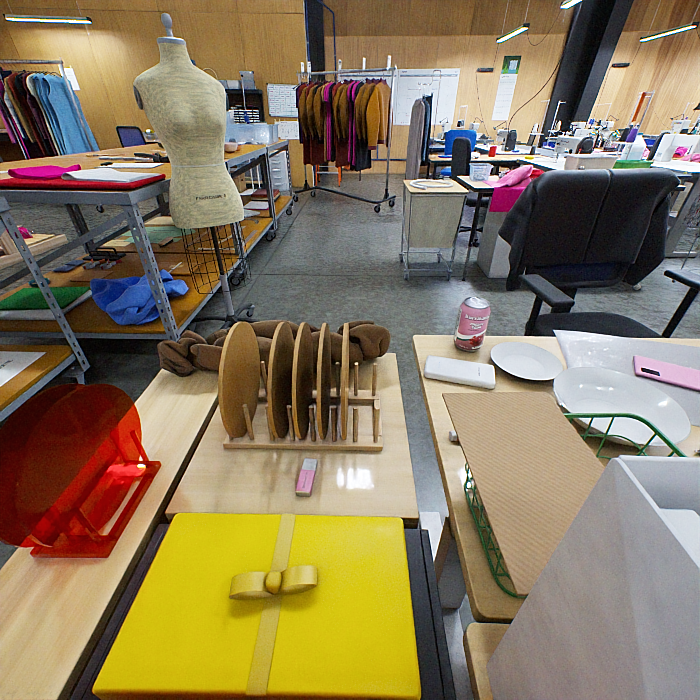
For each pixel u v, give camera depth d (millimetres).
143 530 491
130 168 2057
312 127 4961
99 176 1569
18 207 5168
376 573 404
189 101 1501
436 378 717
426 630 398
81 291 2126
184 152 1586
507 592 400
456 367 731
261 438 613
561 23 6953
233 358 557
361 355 757
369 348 754
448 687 360
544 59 7244
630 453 568
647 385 633
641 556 162
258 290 2833
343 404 513
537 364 766
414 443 1515
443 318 2451
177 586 394
